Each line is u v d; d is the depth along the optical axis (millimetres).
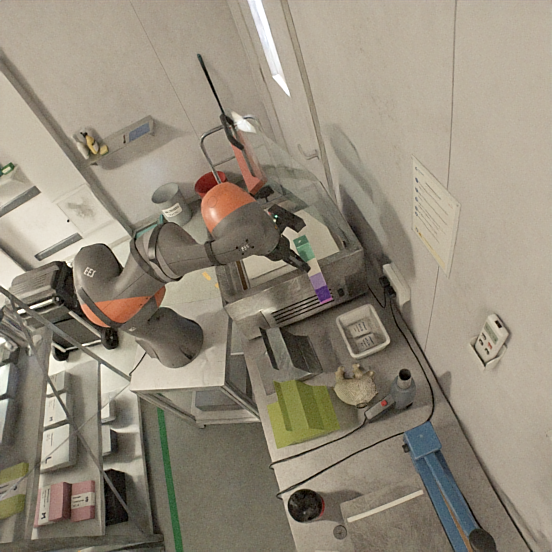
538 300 448
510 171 412
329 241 1302
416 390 1093
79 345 1801
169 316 1415
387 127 750
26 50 2061
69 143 2639
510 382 607
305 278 1192
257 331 1352
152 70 2432
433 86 501
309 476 1032
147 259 809
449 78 452
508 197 438
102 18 2068
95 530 1338
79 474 1522
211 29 2326
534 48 298
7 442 1246
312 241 1326
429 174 644
